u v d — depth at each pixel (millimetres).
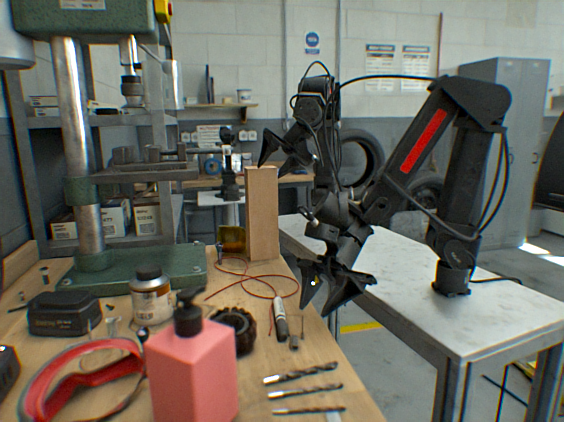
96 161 1694
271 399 484
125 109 1075
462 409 546
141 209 1121
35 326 630
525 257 3286
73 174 788
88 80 1609
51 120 972
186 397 386
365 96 3370
